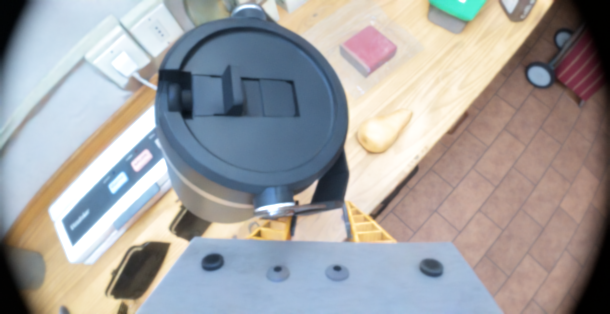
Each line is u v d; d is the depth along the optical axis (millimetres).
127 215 502
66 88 498
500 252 1177
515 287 1114
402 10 634
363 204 498
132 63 507
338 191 157
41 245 578
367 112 558
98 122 603
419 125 531
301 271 69
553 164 1259
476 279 63
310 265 71
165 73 113
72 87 506
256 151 115
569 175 1225
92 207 512
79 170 626
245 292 62
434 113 535
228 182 104
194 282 65
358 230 132
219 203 128
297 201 164
